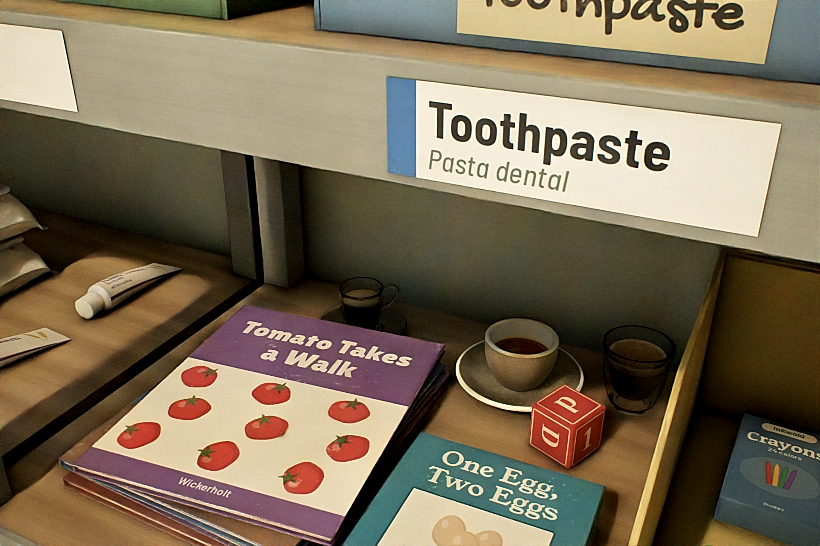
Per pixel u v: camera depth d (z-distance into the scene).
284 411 0.662
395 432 0.649
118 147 1.041
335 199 0.914
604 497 0.625
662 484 0.538
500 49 0.303
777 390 0.678
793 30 0.256
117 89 0.349
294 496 0.574
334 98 0.300
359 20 0.324
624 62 0.284
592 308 0.821
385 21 0.319
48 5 0.386
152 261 0.981
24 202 1.178
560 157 0.268
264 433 0.636
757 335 0.666
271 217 0.889
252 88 0.315
